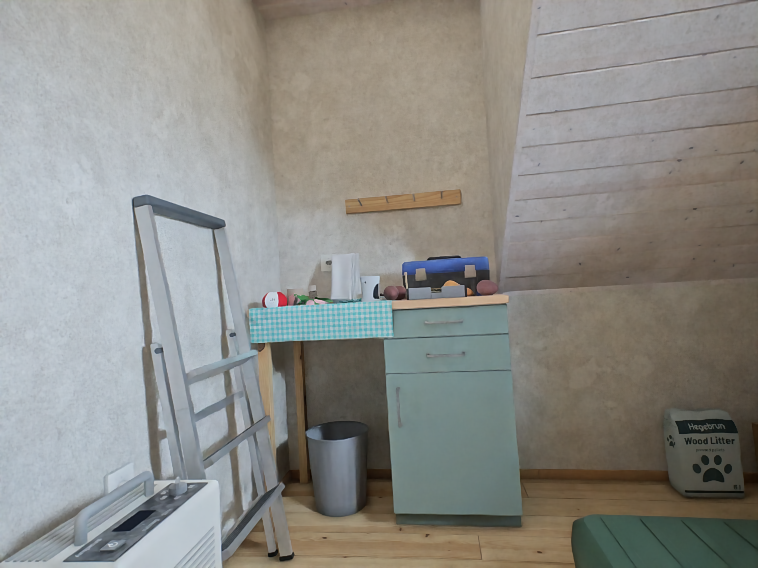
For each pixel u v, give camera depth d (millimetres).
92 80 1083
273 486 1531
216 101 1694
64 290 960
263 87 2189
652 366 1987
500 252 1901
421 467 1634
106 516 835
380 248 2169
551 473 2026
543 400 2047
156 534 771
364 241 2181
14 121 878
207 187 1580
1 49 866
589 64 1237
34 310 889
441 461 1624
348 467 1789
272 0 2133
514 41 1353
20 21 910
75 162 1013
